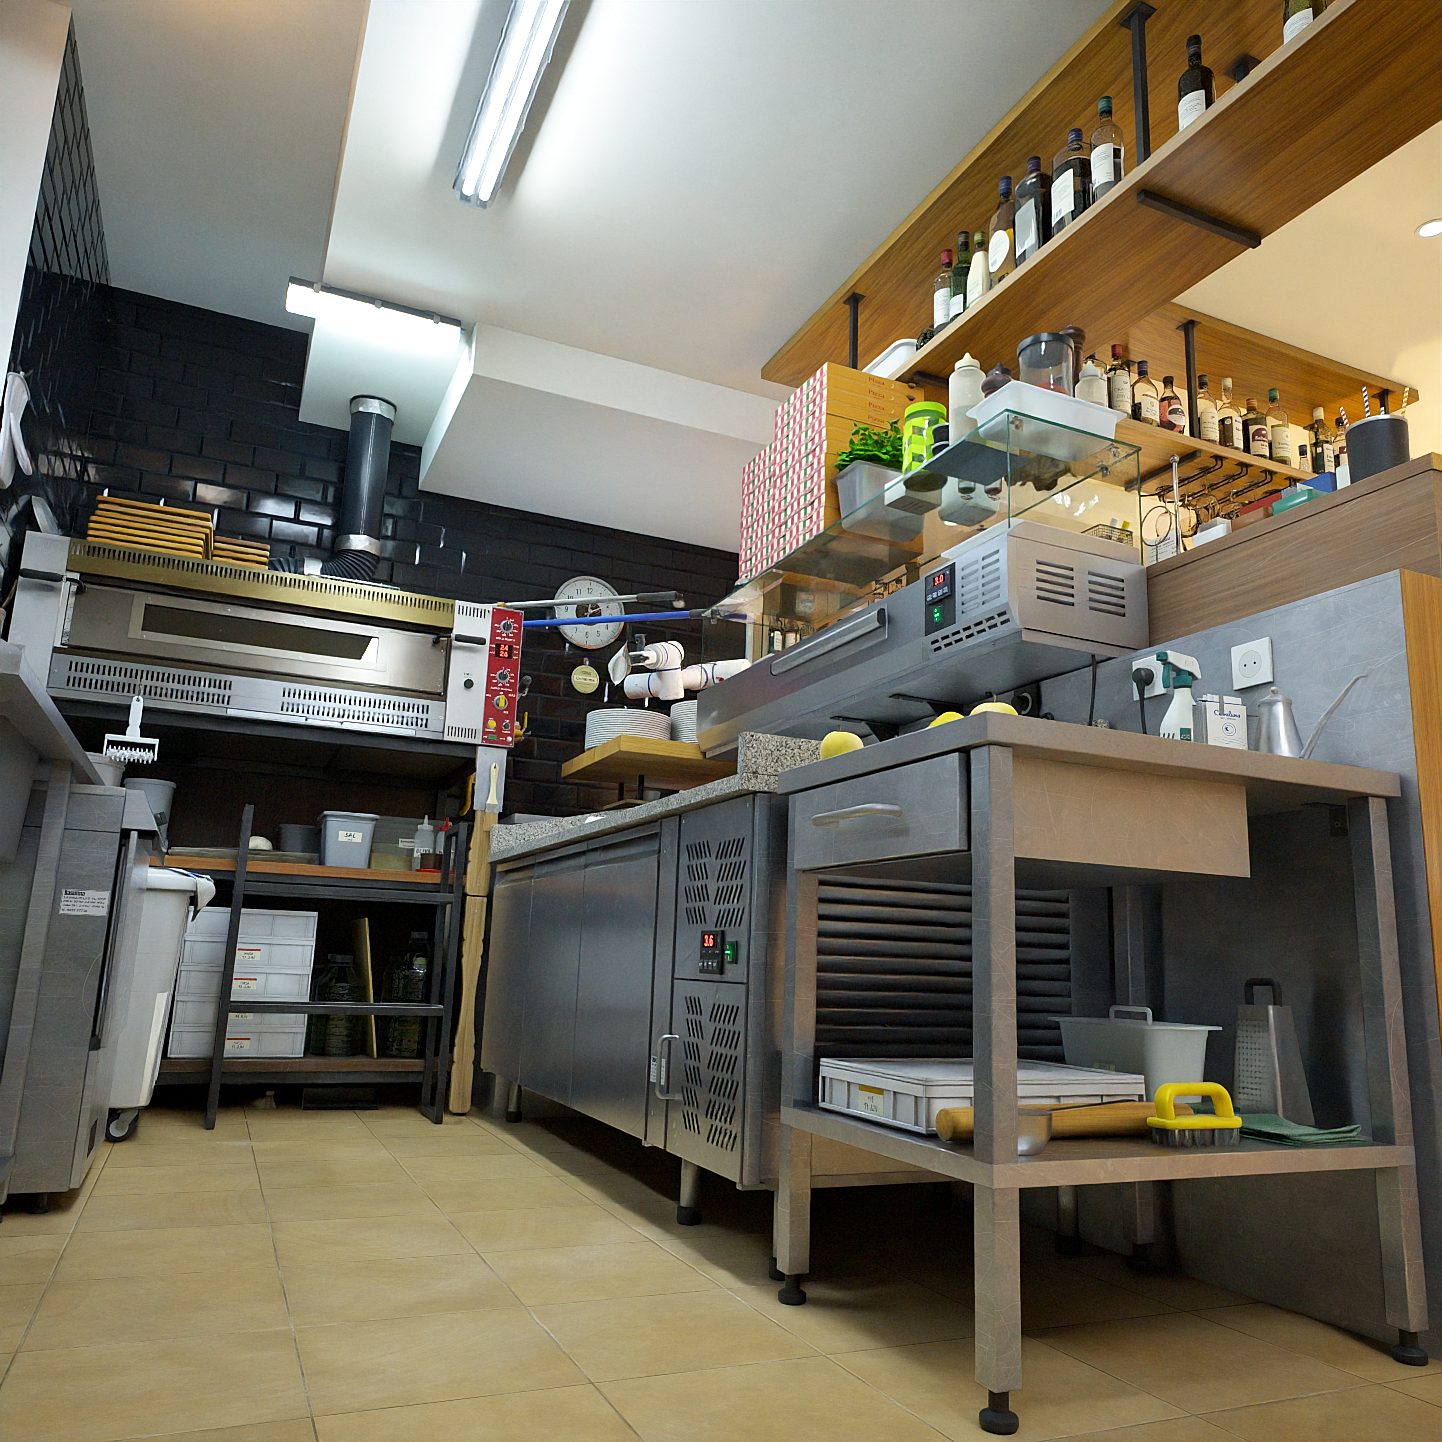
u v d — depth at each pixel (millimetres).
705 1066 2064
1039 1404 1405
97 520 3631
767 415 4487
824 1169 1934
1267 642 2034
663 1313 1712
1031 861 1569
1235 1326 1753
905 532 3087
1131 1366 1555
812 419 3256
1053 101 2864
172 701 3530
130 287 4626
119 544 3645
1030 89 2877
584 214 3435
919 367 3268
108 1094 2673
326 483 4853
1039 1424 1342
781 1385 1436
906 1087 1595
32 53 3183
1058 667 2505
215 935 3628
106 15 3271
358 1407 1317
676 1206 2465
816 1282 1911
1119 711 2367
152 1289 1737
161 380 4643
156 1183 2503
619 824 2582
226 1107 3717
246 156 3833
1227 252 2702
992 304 2947
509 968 3474
